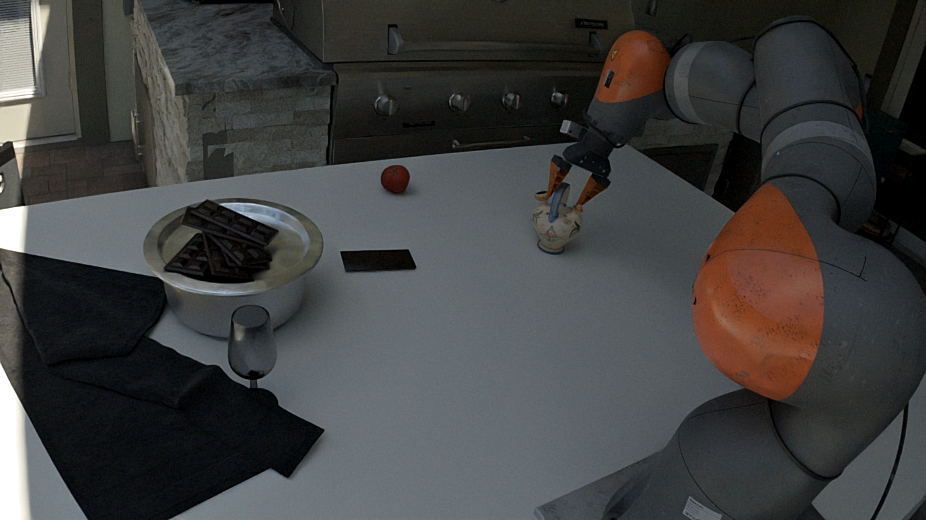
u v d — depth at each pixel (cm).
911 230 395.0
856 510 86.0
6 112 296.6
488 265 128.6
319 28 164.0
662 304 126.1
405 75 173.3
